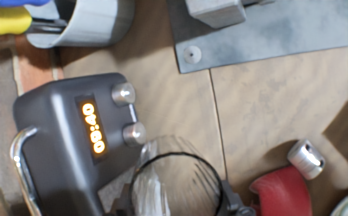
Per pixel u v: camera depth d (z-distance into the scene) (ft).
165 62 1.079
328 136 0.876
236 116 1.007
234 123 1.015
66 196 0.731
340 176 0.873
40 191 0.783
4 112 0.943
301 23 0.838
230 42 0.954
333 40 0.800
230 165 1.049
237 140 1.021
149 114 1.147
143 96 1.143
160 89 1.108
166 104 1.109
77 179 0.718
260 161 0.999
